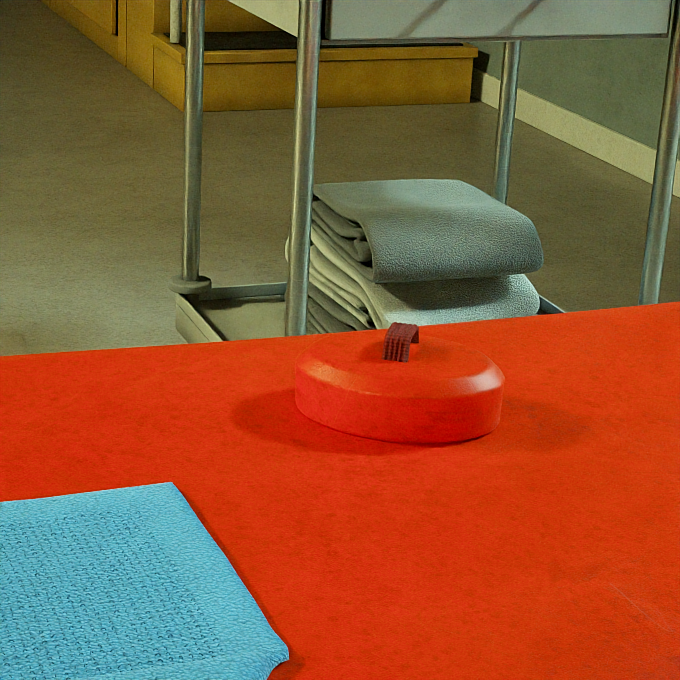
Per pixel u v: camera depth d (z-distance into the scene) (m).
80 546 0.823
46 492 0.886
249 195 3.343
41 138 3.704
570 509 0.899
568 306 2.785
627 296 2.852
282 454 0.948
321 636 0.760
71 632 0.747
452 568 0.828
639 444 0.988
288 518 0.871
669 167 1.976
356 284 2.063
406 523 0.873
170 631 0.753
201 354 1.094
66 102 4.064
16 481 0.897
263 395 1.030
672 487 0.933
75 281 2.777
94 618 0.760
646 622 0.787
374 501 0.896
